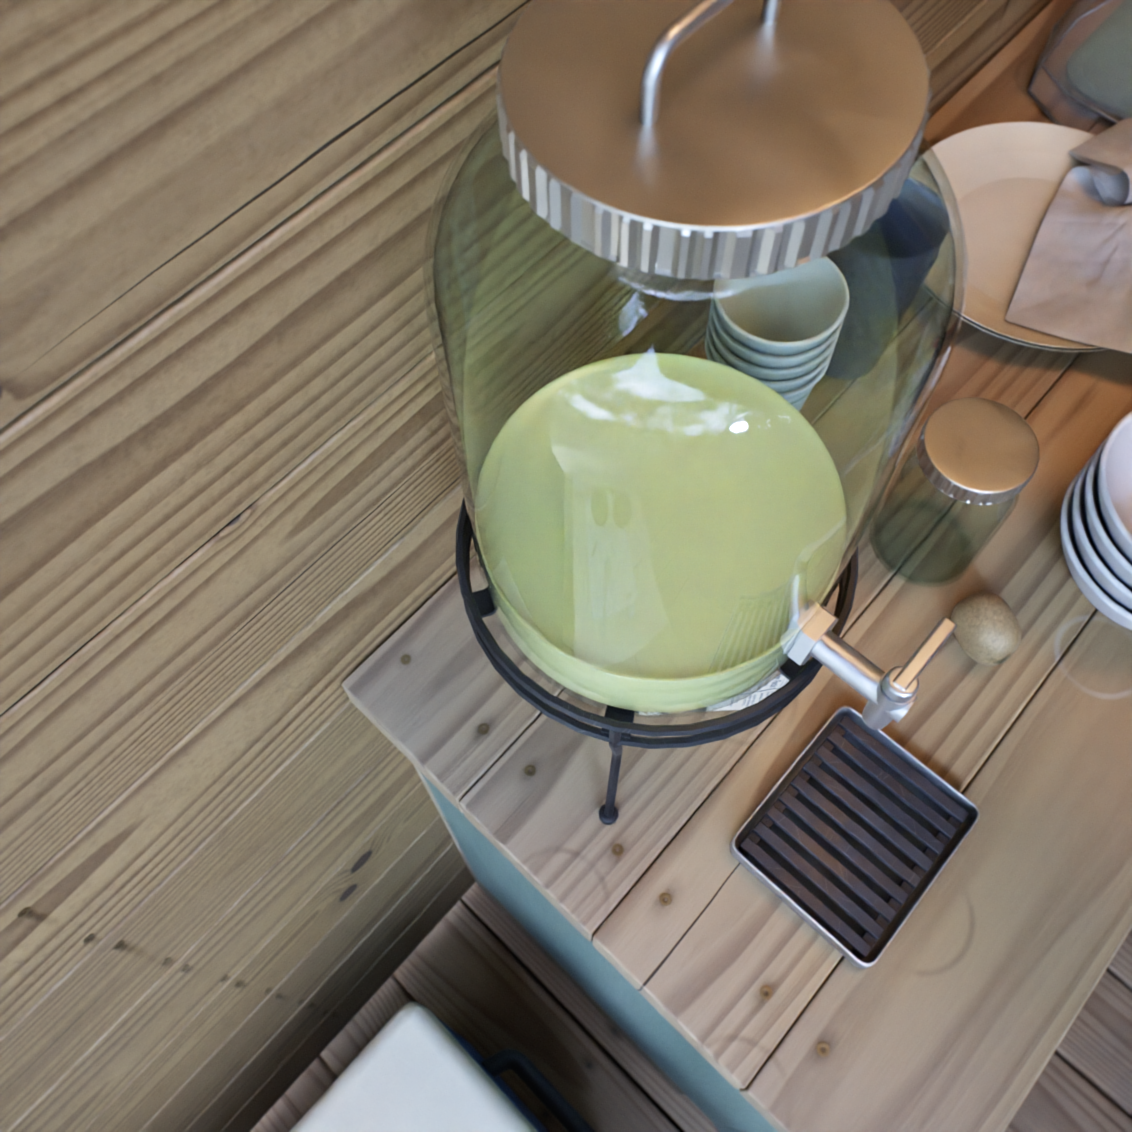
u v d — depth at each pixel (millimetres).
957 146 919
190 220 387
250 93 374
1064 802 665
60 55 312
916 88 301
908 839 656
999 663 690
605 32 320
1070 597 734
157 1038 888
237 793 715
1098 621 724
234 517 520
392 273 498
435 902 1390
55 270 356
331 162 424
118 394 411
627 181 288
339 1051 1426
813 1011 613
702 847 662
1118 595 658
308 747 760
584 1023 1429
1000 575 745
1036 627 724
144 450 442
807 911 638
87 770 556
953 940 628
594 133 298
